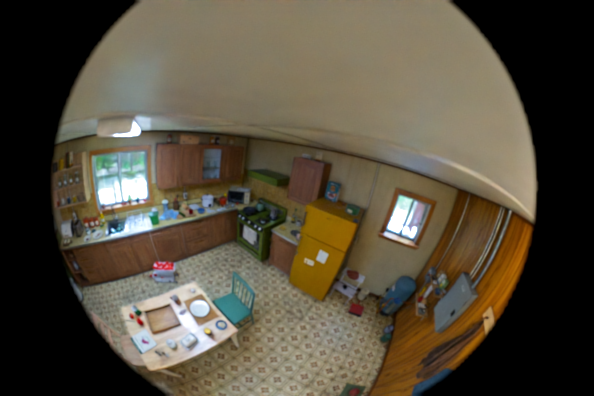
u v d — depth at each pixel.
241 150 3.032
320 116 0.282
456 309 0.383
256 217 2.861
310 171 2.288
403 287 1.508
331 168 2.434
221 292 1.857
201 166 2.378
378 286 2.103
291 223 2.821
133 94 0.115
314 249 1.985
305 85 0.143
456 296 0.494
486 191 0.306
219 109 0.323
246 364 0.816
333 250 1.825
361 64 0.078
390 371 0.464
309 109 0.245
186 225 2.136
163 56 0.059
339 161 2.343
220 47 0.071
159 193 2.027
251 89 0.175
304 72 0.113
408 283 1.511
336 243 1.793
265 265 2.745
